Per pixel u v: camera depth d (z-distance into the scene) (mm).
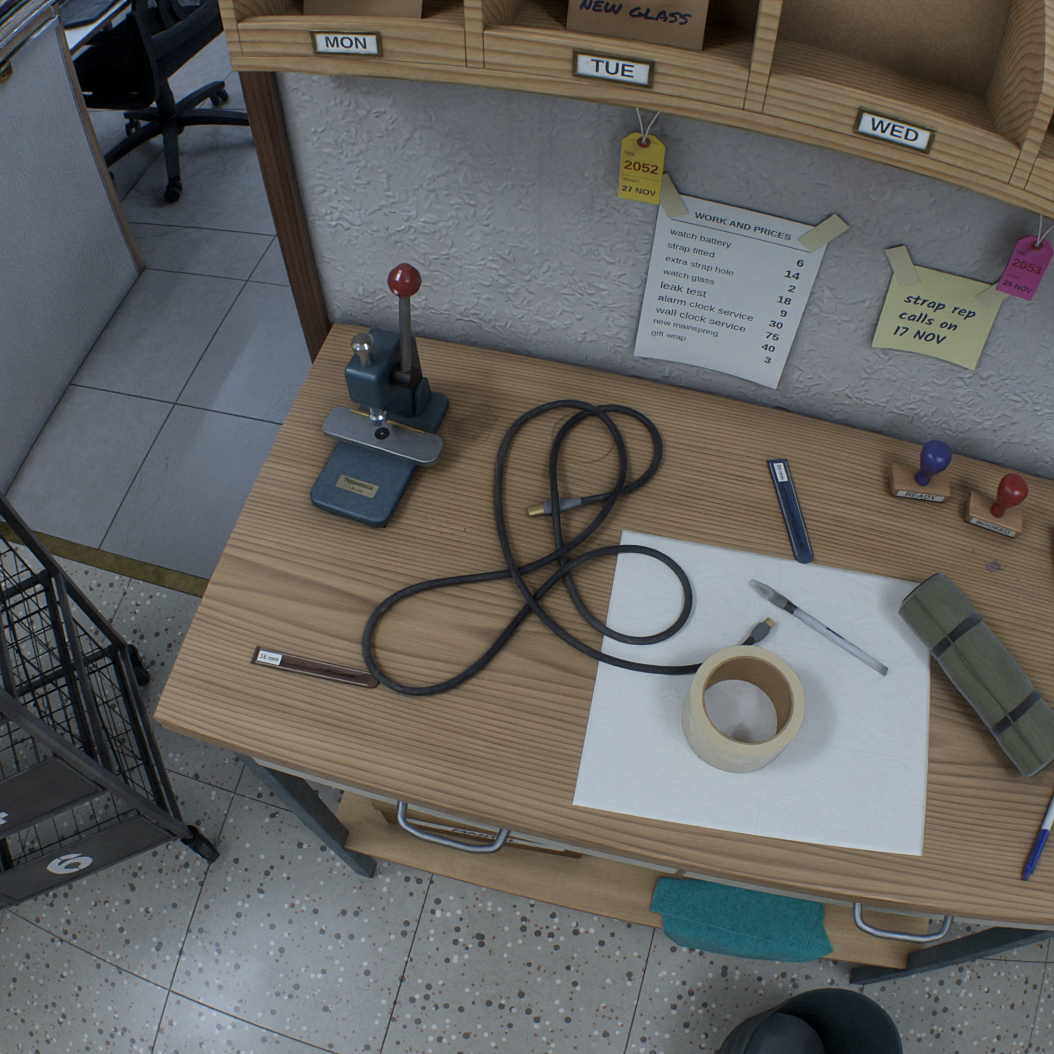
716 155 691
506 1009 1430
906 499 869
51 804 1148
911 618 772
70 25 1754
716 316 846
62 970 1415
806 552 835
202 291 2246
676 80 512
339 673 773
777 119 517
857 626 801
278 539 841
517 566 829
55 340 1992
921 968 1158
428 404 901
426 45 529
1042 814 708
